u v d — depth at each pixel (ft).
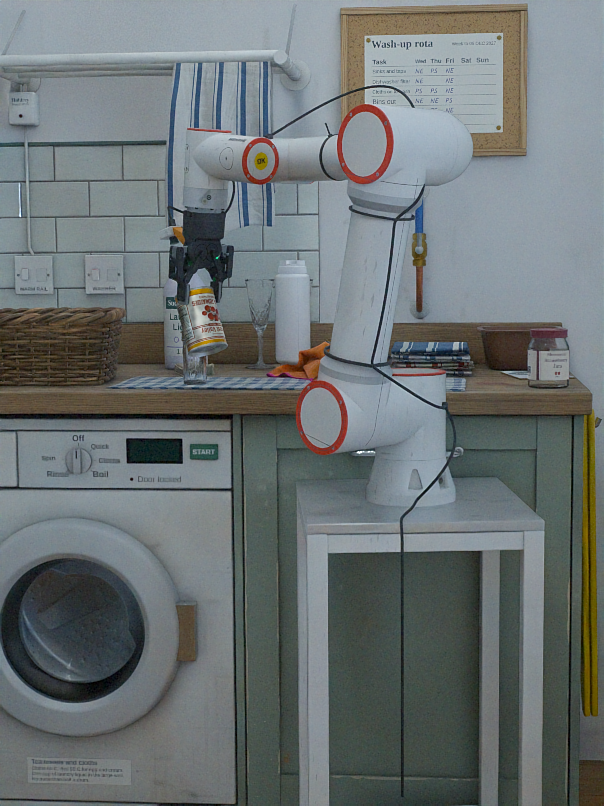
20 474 8.833
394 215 7.070
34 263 10.606
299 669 8.520
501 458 8.594
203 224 8.355
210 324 8.451
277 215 10.466
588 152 10.251
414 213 10.403
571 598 8.628
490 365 9.868
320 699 7.266
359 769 8.878
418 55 10.232
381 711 8.826
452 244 10.403
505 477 8.604
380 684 8.808
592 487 9.195
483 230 10.374
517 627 8.697
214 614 8.824
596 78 10.190
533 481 8.592
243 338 10.536
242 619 8.812
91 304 10.645
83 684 10.062
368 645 8.788
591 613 9.233
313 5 10.305
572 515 8.573
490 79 10.208
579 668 8.665
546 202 10.314
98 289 10.585
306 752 8.577
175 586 8.826
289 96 10.389
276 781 8.905
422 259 10.265
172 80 9.694
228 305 10.560
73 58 9.436
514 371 9.638
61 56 9.446
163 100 10.470
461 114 10.251
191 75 9.706
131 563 8.702
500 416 8.541
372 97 10.292
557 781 8.752
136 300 10.616
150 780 8.975
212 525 8.764
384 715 8.827
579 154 10.257
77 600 10.138
